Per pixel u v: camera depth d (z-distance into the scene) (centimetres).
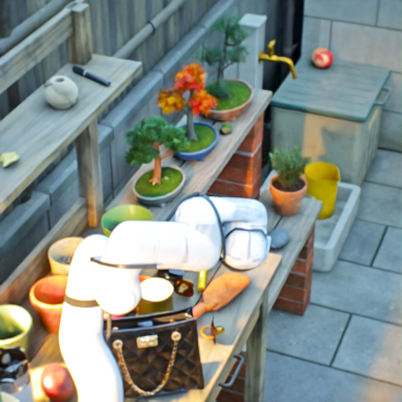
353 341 342.5
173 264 162.4
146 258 158.7
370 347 339.9
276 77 475.8
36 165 191.1
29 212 261.1
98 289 161.5
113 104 307.0
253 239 168.3
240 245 167.9
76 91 208.7
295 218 332.3
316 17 430.2
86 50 227.1
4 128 203.3
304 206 338.3
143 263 159.3
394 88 434.1
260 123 323.5
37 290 219.7
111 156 307.0
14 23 240.9
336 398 319.6
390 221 403.8
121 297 160.5
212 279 236.6
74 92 208.0
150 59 328.0
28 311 226.5
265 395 320.7
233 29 298.7
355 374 328.7
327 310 356.6
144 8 314.0
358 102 398.8
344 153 402.2
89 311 176.9
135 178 281.2
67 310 176.4
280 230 319.3
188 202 165.1
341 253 385.4
